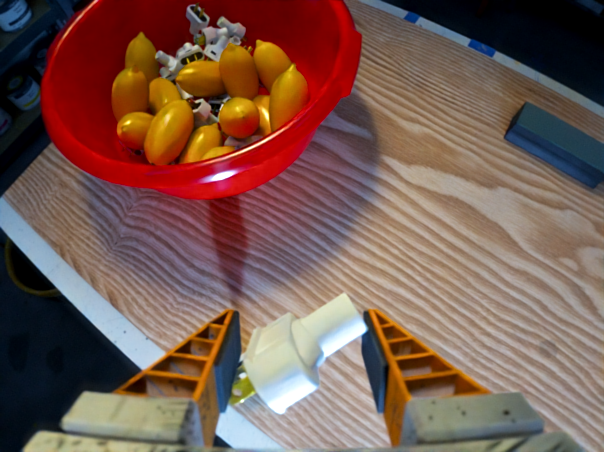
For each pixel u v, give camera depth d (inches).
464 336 14.70
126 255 16.60
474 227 16.57
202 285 15.95
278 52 16.67
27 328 48.98
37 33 51.44
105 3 16.41
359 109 19.42
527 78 20.11
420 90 19.84
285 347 3.88
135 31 18.64
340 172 17.93
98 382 45.98
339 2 15.01
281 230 16.84
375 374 3.99
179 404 2.80
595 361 13.96
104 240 16.94
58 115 13.42
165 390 3.41
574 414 13.20
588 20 71.36
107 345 47.93
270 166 15.37
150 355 14.91
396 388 3.35
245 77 16.31
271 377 3.79
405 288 15.60
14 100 57.16
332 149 18.47
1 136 58.49
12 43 48.73
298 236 16.70
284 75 14.50
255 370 3.85
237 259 16.36
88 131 15.61
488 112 19.15
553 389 13.65
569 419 13.14
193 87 16.78
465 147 18.29
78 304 15.84
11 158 59.37
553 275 15.53
